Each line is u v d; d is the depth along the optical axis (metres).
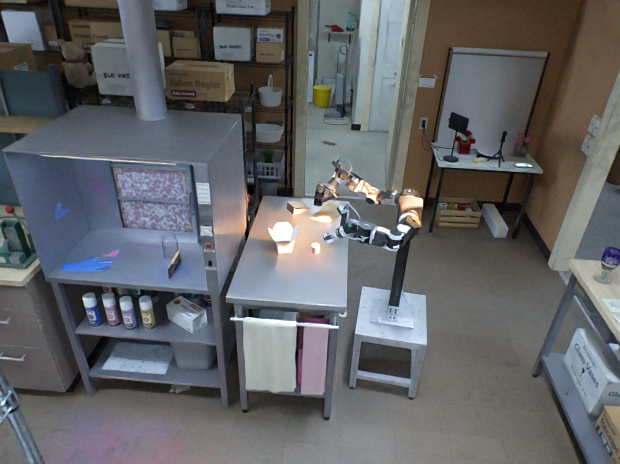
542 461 2.545
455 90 4.299
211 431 2.631
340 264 2.500
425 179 4.887
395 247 2.128
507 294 3.777
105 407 2.741
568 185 3.923
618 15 3.372
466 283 3.883
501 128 4.449
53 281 2.331
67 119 2.313
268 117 4.673
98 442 2.550
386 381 2.822
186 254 2.530
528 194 4.251
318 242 2.678
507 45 4.146
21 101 2.511
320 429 2.666
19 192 2.076
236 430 2.642
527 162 4.230
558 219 4.055
